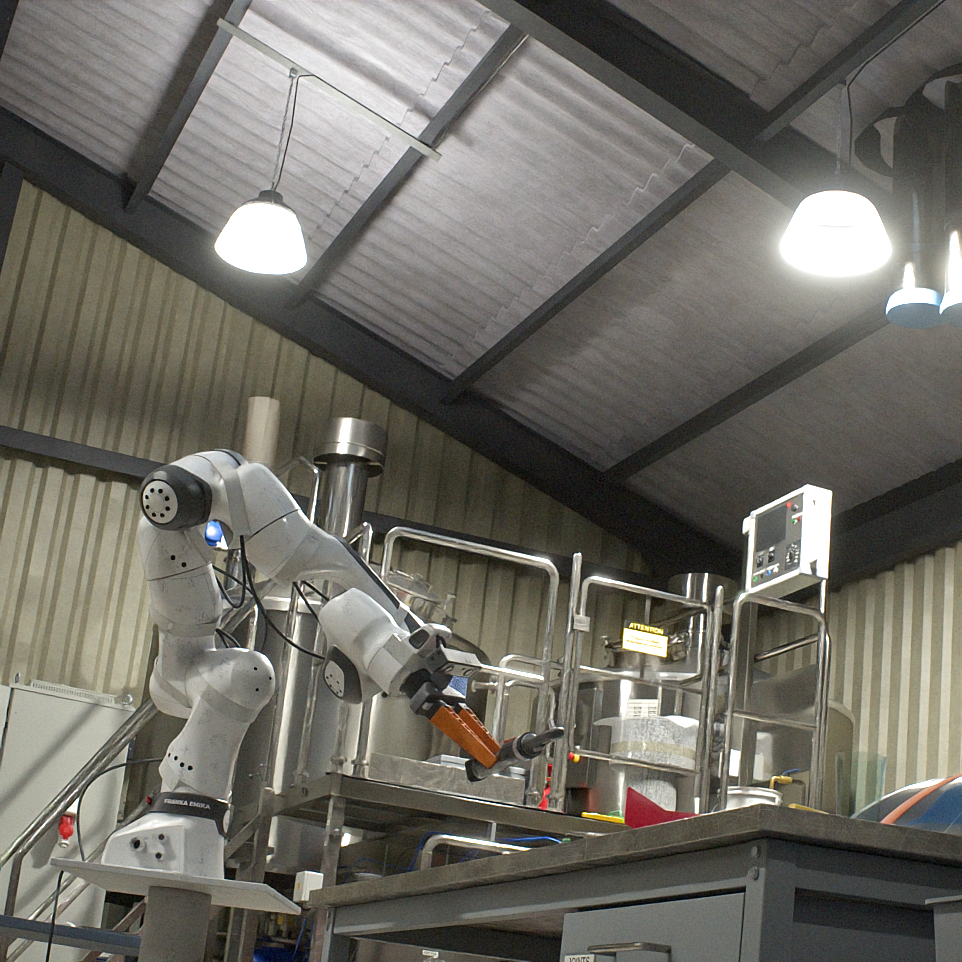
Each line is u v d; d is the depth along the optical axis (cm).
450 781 673.8
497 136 913.8
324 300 1144.0
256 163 1033.2
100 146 1091.6
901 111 762.8
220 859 276.3
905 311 751.3
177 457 1090.6
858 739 1036.2
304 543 271.9
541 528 1173.4
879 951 191.7
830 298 922.1
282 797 710.7
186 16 937.5
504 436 1167.6
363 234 1049.9
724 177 870.2
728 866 192.2
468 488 1163.5
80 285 1097.1
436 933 324.1
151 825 274.1
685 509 1188.2
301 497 1100.7
